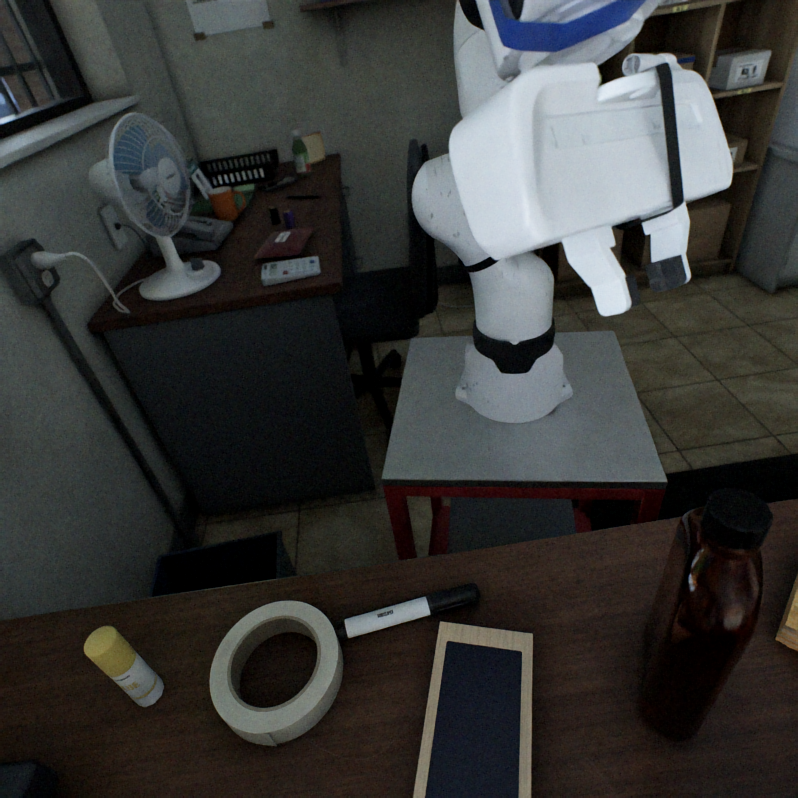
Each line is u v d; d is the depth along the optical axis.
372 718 0.423
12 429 0.962
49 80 1.672
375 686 0.443
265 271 1.294
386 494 0.769
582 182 0.246
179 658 0.486
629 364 2.021
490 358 0.761
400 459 0.774
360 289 1.814
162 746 0.428
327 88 2.180
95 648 0.400
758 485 1.491
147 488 1.415
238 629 0.474
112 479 1.257
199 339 1.303
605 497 0.711
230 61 2.095
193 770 0.411
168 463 1.562
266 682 0.458
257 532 1.613
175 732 0.435
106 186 1.175
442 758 0.378
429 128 2.306
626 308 0.274
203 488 1.619
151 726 0.441
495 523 1.135
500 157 0.228
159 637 0.505
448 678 0.421
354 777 0.392
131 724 0.445
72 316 1.199
